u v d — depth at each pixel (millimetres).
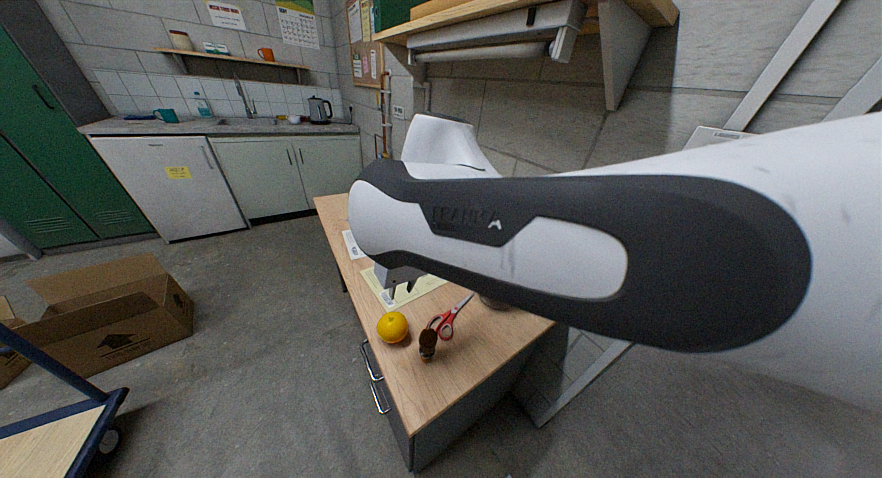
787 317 55
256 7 1754
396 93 1349
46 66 1216
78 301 1030
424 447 645
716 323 58
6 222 1366
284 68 2036
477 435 979
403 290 702
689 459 974
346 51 1920
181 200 1655
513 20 431
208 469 794
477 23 502
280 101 2132
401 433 647
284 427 924
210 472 789
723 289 56
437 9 604
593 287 76
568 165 621
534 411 1017
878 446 1081
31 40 1167
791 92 318
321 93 2284
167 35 1582
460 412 671
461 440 959
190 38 1648
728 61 357
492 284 105
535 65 624
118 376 992
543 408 961
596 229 72
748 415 1154
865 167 52
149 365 1046
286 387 1048
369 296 669
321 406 1003
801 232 52
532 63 629
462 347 566
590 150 566
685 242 58
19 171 1275
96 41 1432
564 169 634
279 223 2195
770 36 321
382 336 520
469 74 834
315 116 2033
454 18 522
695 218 57
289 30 1924
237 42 1793
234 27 1741
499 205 95
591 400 1148
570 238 78
